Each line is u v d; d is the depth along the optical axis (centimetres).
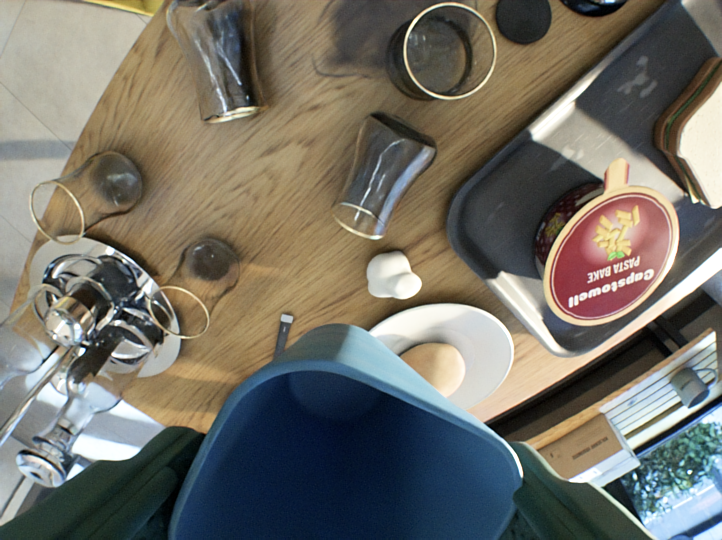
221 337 37.7
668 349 146.6
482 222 30.3
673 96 23.5
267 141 26.8
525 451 7.3
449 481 8.3
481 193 28.9
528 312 34.5
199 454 5.5
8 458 218.4
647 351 161.4
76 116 105.5
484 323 35.0
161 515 5.6
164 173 27.8
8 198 120.3
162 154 26.9
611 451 116.5
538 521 5.0
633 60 22.3
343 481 11.5
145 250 31.8
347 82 24.5
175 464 6.4
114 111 24.7
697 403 112.8
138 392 43.4
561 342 37.5
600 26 21.5
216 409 44.8
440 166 28.0
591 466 119.3
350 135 26.7
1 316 156.7
